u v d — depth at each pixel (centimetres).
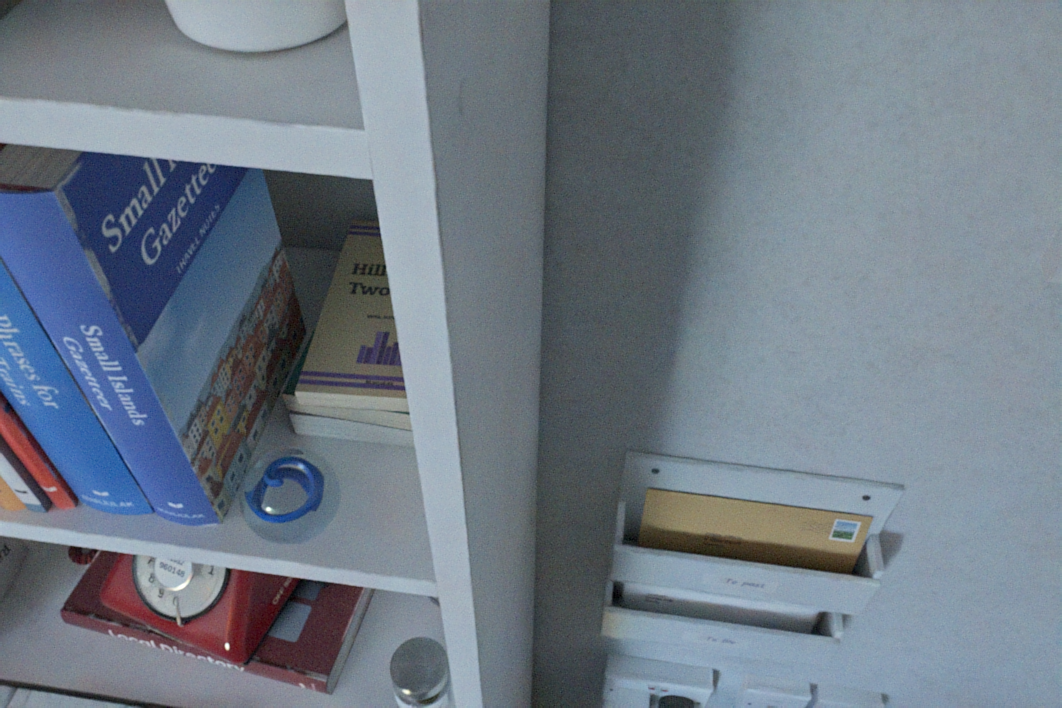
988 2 47.1
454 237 29.9
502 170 39.3
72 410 42.5
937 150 54.2
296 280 63.1
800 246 61.4
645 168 58.4
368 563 48.0
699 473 82.5
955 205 57.0
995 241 58.7
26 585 78.0
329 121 25.7
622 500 87.9
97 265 35.0
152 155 27.3
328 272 63.7
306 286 62.7
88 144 27.3
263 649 71.2
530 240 54.8
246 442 51.6
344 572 47.9
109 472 46.6
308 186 61.2
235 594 67.8
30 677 72.4
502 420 50.8
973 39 48.7
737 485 83.0
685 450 81.4
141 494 48.4
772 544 87.1
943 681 109.9
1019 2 46.9
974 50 49.2
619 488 87.8
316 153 26.3
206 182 43.0
